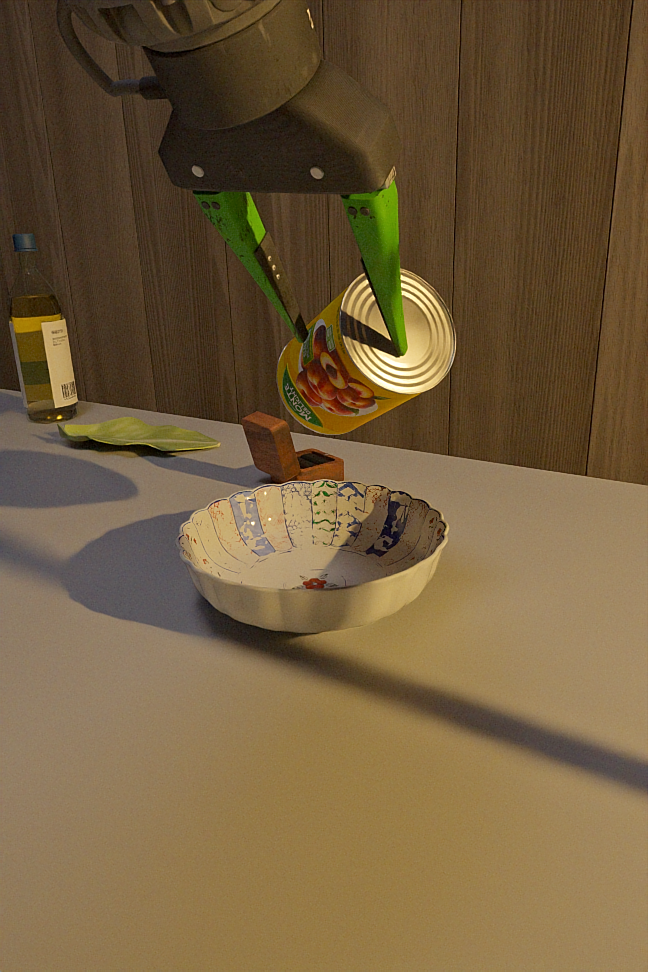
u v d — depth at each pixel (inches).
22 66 45.88
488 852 11.53
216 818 12.36
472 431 36.96
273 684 15.88
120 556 22.26
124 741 14.28
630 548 21.70
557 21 29.37
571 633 17.43
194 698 15.50
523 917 10.45
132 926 10.51
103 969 9.91
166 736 14.38
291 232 39.07
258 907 10.73
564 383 33.71
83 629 18.29
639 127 28.97
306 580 19.57
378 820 12.21
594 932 10.20
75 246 48.31
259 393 43.71
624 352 31.88
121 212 45.19
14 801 12.87
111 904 10.86
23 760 13.85
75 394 38.17
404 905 10.69
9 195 50.26
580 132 30.15
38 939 10.36
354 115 11.12
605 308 31.74
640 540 22.20
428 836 11.87
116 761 13.75
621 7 28.07
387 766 13.40
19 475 29.86
